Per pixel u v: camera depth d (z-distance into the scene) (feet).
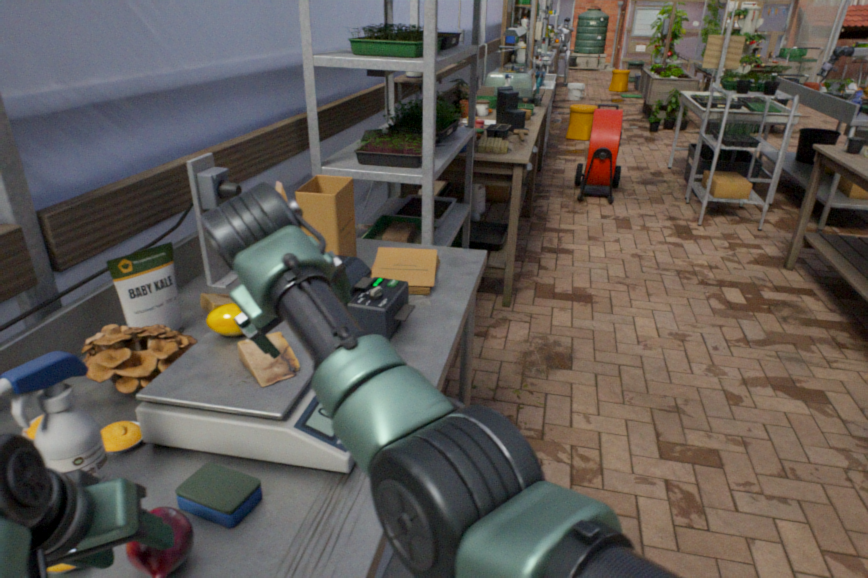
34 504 1.421
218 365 3.165
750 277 12.817
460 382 6.183
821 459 7.630
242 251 1.726
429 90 6.392
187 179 4.961
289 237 1.706
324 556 2.490
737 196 15.702
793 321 11.003
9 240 3.415
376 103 9.605
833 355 9.957
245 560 2.465
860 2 52.515
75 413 2.487
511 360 9.511
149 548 2.269
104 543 1.764
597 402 8.590
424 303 4.610
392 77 9.531
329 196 4.649
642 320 10.894
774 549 6.339
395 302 4.062
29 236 3.599
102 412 3.312
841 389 9.065
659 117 29.059
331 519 2.664
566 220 15.984
